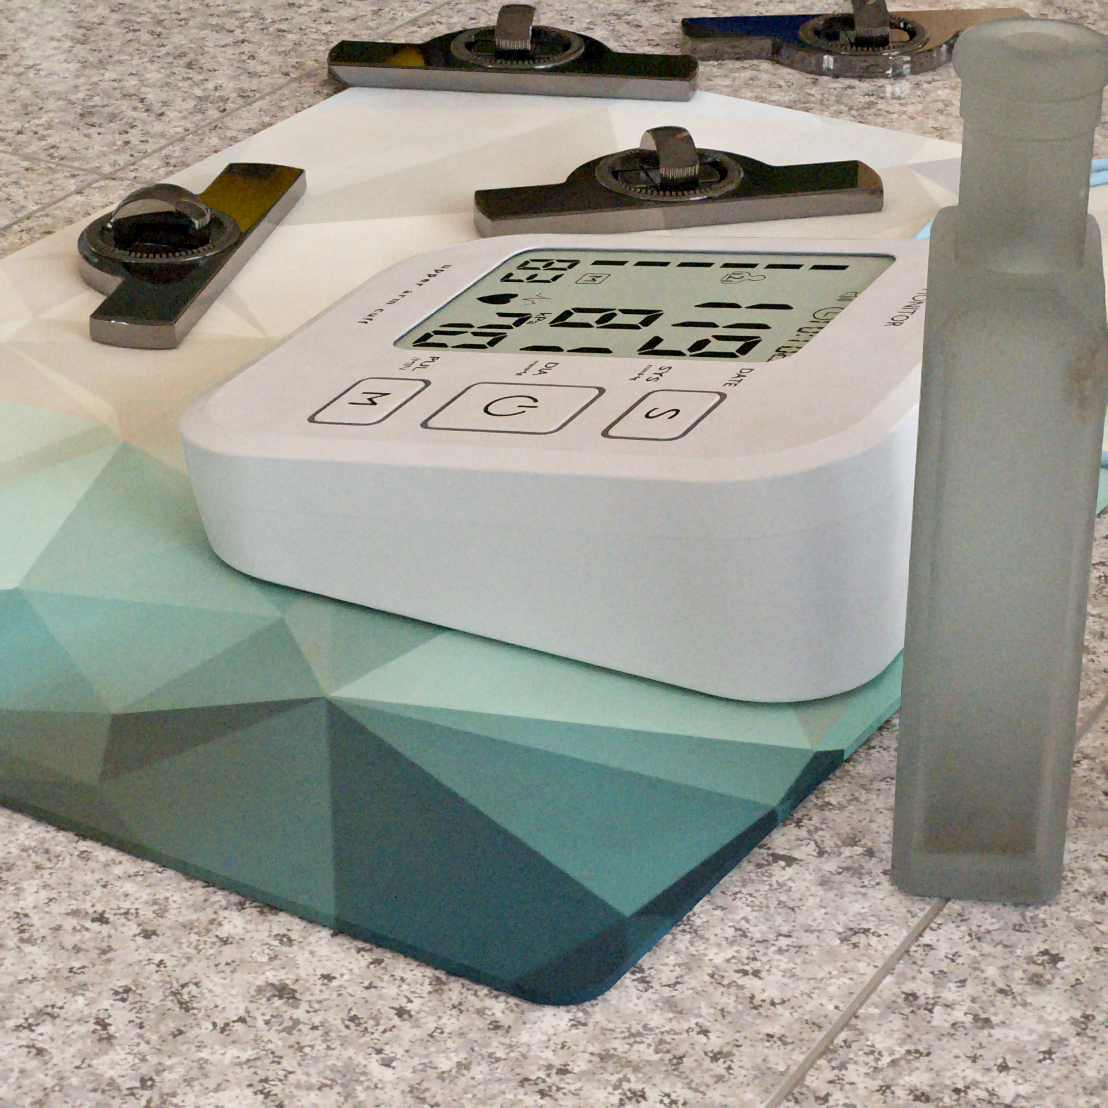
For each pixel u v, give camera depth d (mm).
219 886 483
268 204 711
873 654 527
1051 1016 453
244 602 557
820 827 498
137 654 540
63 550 575
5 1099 437
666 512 512
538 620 535
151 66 825
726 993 458
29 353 653
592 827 492
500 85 795
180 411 628
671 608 520
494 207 709
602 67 795
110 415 626
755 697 522
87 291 682
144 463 607
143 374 644
